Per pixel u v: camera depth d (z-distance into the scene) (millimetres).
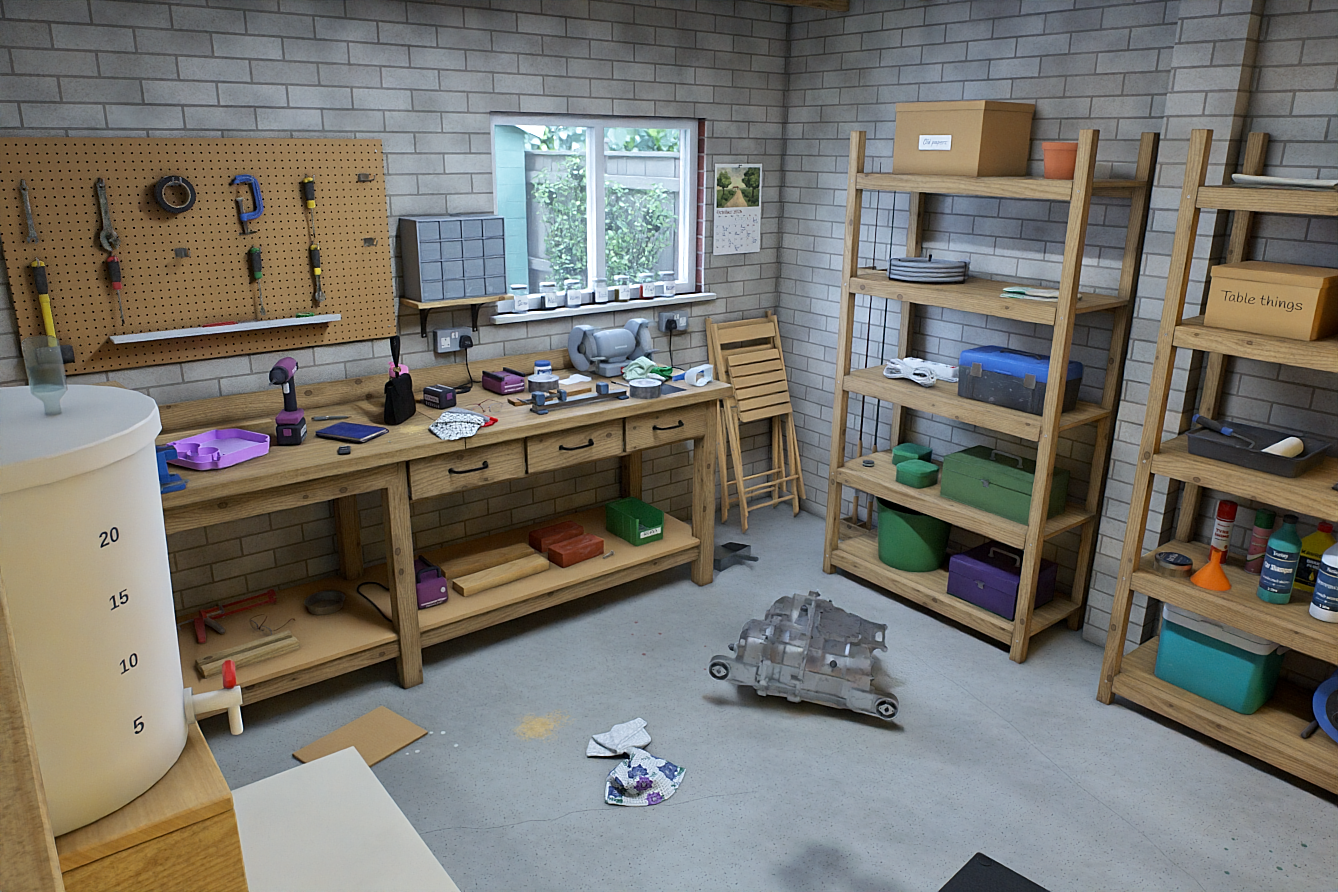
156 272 3001
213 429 3090
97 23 2758
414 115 3415
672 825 2614
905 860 2489
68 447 819
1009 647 3572
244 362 3260
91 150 2810
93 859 887
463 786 2765
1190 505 3249
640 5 3882
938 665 3444
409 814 2645
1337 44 2723
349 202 3327
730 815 2656
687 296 4368
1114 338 3361
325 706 3152
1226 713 2949
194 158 2989
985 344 3867
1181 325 2807
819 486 4789
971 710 3166
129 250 2939
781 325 4800
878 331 4304
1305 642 2658
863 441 4497
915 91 3915
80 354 2925
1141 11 3144
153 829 917
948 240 3919
